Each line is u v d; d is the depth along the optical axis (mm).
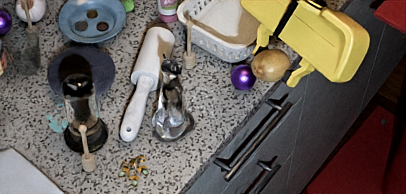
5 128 1239
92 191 1173
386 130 2345
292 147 1749
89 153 1183
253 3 1063
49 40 1356
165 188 1180
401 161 2034
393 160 2096
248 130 1393
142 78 1260
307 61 1009
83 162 1175
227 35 1366
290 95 1513
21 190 1154
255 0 1061
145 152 1219
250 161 1510
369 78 2118
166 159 1212
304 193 2204
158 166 1204
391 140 2323
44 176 1175
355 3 1583
